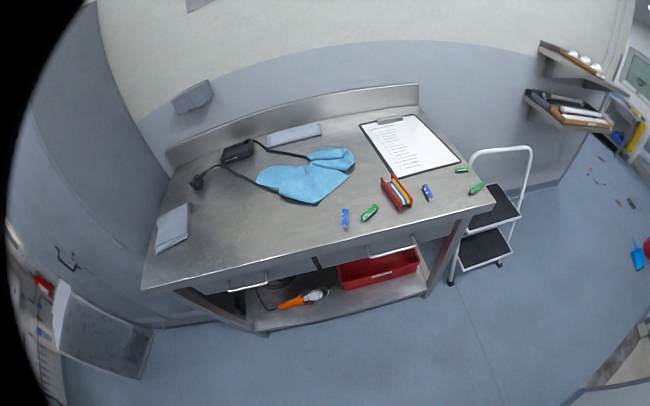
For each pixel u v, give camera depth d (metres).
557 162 1.568
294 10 0.469
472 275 1.425
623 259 1.414
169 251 0.507
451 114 0.993
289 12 0.470
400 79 0.793
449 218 0.587
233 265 0.491
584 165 2.143
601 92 0.971
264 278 0.627
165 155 0.675
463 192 0.609
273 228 0.549
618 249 1.477
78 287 0.426
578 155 2.253
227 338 1.177
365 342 1.212
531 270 1.425
